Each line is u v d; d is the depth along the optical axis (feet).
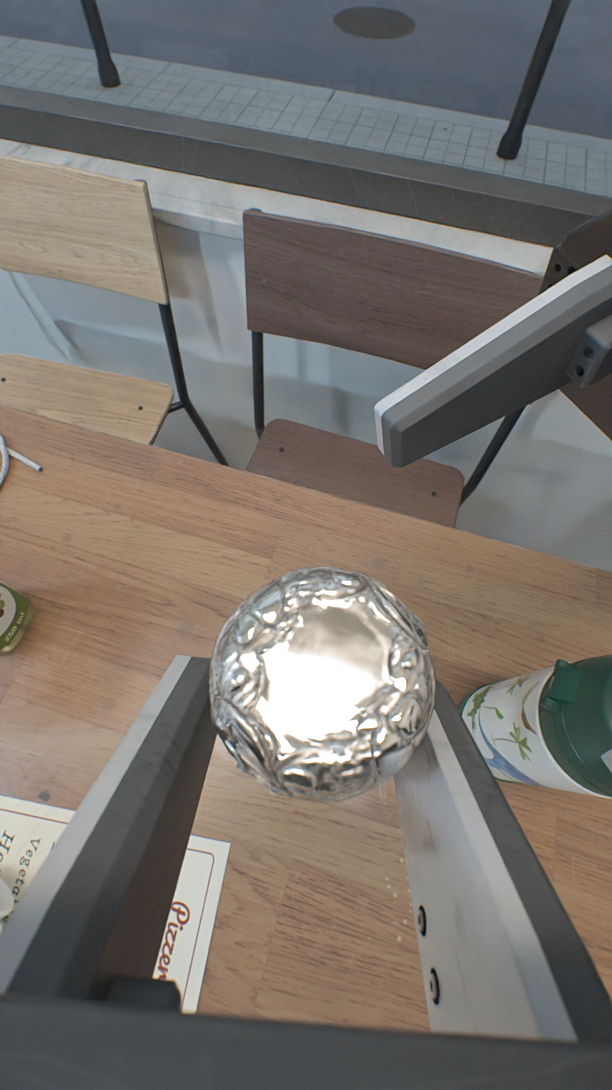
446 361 0.325
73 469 1.505
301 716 0.191
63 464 1.512
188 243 2.330
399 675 0.199
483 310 1.916
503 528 3.878
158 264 2.190
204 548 1.396
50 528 1.410
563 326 0.311
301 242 1.911
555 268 0.373
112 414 2.815
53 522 1.419
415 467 2.711
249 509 1.459
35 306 3.075
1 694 1.198
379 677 0.199
